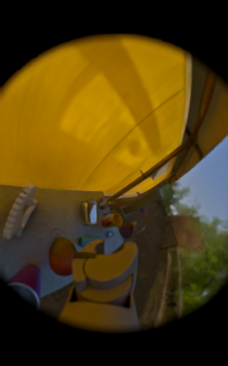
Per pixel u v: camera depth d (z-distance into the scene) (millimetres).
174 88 195
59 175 584
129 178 1385
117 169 945
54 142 335
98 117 335
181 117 450
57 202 290
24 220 127
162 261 1561
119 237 433
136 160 934
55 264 99
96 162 673
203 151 582
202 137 494
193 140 629
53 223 223
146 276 856
